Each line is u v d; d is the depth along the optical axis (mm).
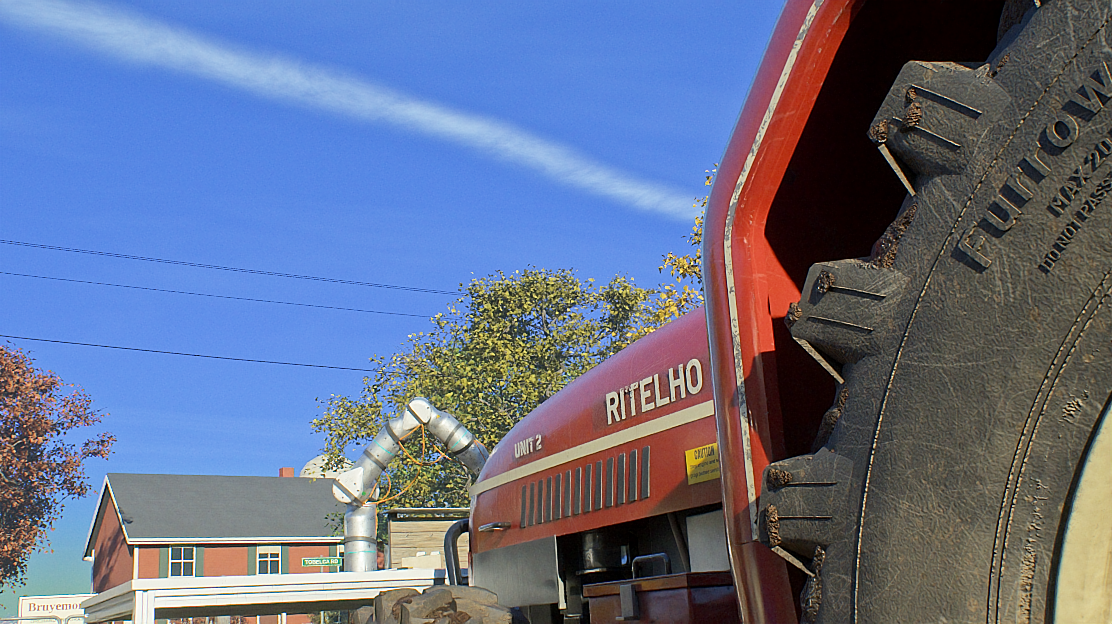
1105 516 705
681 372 2013
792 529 913
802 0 1001
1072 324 707
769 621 975
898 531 807
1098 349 697
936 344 789
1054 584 720
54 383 40490
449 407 33227
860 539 841
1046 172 718
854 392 866
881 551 819
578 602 2415
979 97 778
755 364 1023
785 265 1196
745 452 1021
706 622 1550
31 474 38134
